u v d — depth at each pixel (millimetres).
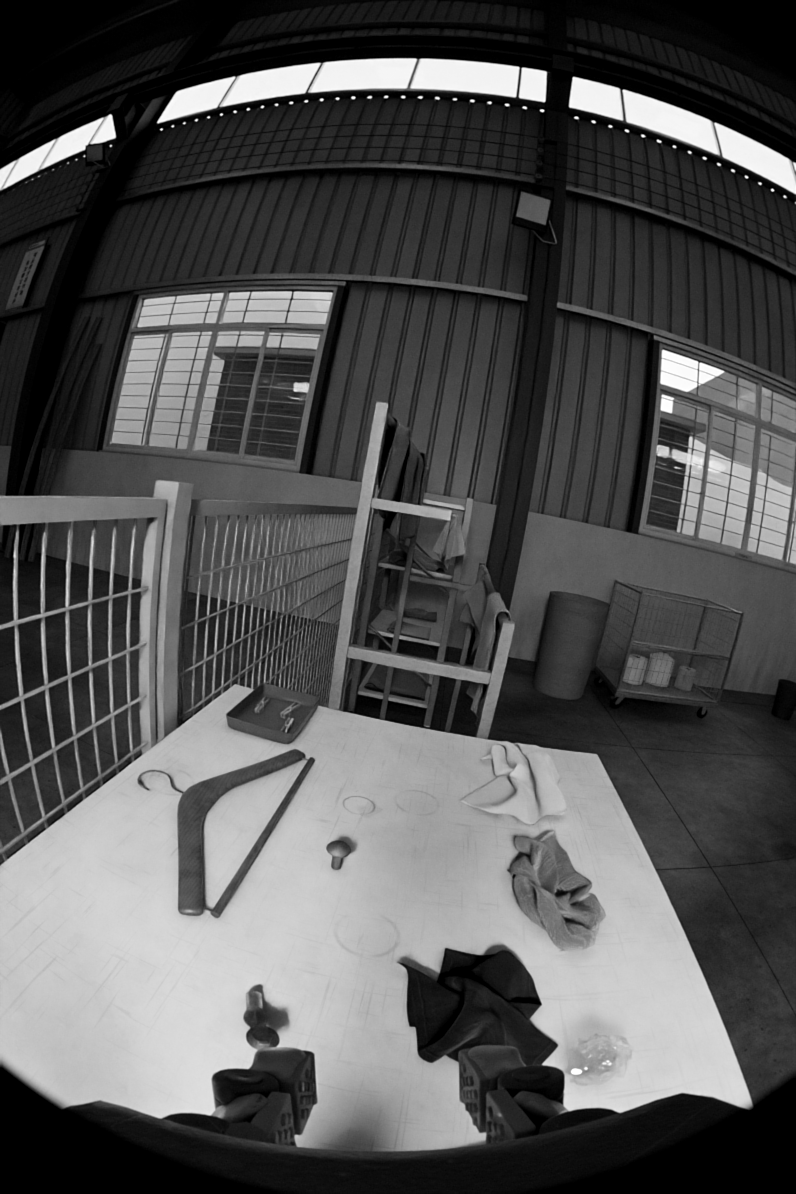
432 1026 303
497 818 715
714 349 3941
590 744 2791
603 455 4406
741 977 857
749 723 3348
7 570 4001
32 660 2342
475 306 4367
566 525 4369
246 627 4065
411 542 2567
